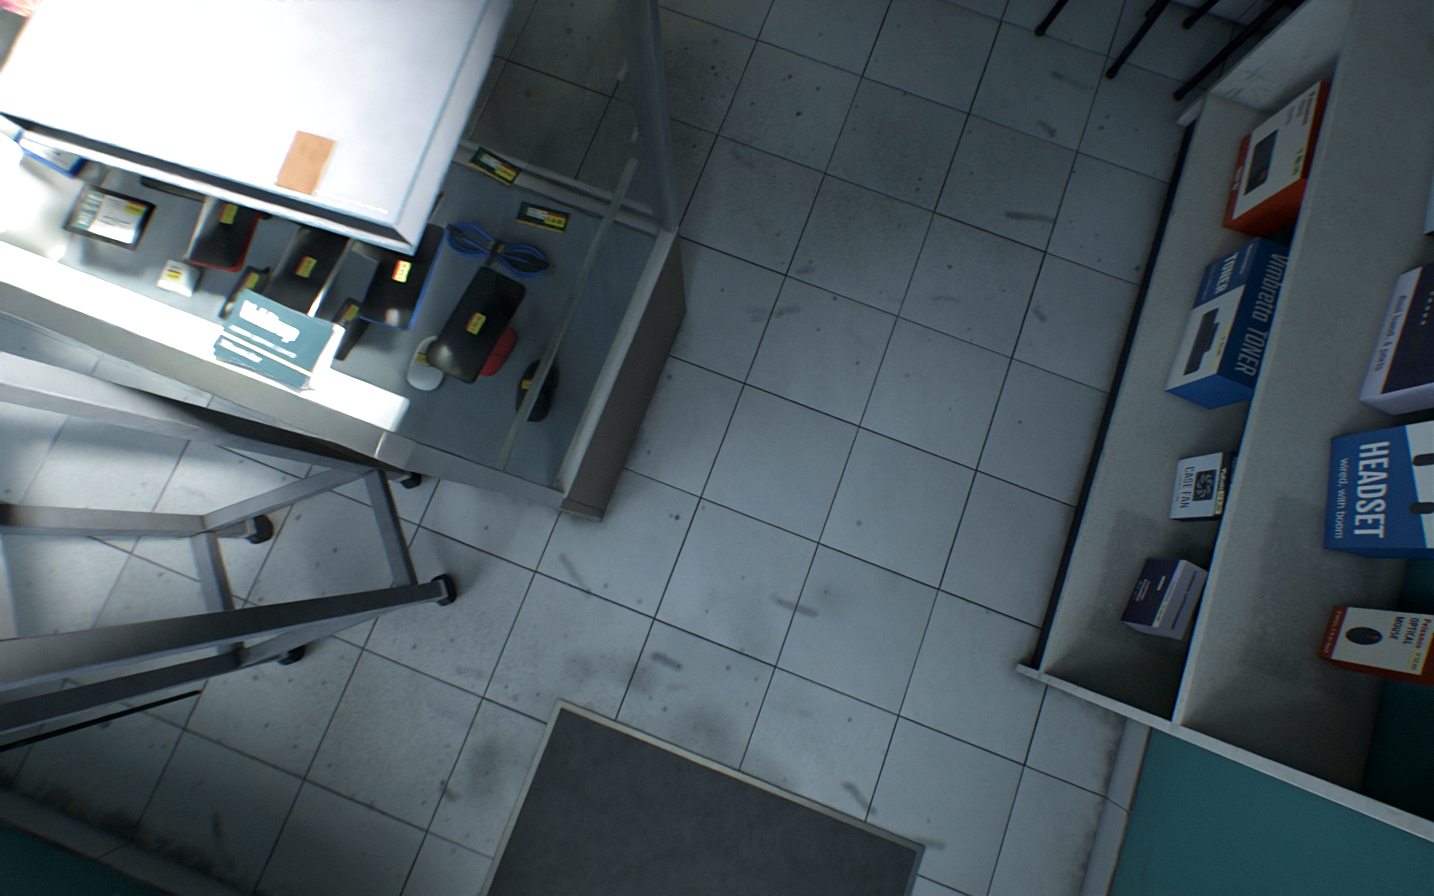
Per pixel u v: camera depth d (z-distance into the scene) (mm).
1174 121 1582
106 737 1336
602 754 1336
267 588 1386
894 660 1376
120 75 487
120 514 1038
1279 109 1450
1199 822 1115
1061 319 1499
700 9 1617
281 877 1298
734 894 1297
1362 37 1077
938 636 1384
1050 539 1419
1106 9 1629
